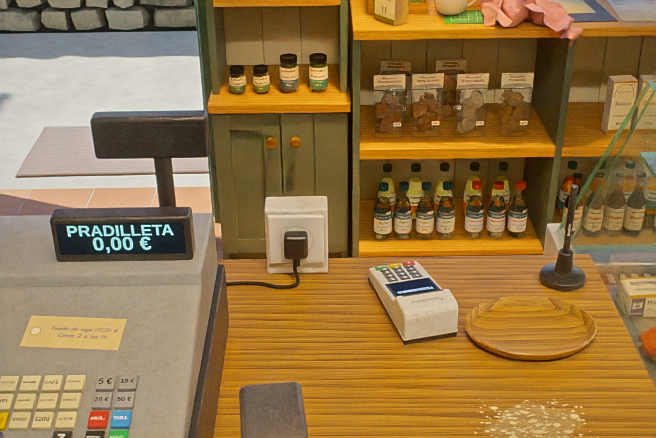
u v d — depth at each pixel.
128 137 1.088
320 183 2.901
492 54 3.051
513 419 1.128
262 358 1.239
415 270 1.371
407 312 1.238
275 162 2.863
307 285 1.393
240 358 1.239
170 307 1.047
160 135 1.087
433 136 2.902
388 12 2.626
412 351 1.248
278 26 2.997
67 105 4.397
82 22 5.365
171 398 0.953
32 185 3.666
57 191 3.618
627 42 3.035
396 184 3.291
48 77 4.733
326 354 1.245
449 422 1.124
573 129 2.937
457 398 1.163
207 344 1.095
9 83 4.663
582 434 1.103
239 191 2.921
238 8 2.966
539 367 1.215
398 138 2.892
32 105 4.402
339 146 2.837
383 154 2.829
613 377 1.196
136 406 0.945
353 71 2.692
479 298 1.357
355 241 2.982
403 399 1.162
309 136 2.820
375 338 1.275
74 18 5.366
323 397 1.168
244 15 2.977
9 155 3.914
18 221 1.179
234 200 2.928
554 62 2.817
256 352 1.250
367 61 3.060
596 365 1.217
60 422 0.926
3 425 0.924
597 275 1.408
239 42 3.022
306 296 1.367
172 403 0.948
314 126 2.804
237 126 2.801
